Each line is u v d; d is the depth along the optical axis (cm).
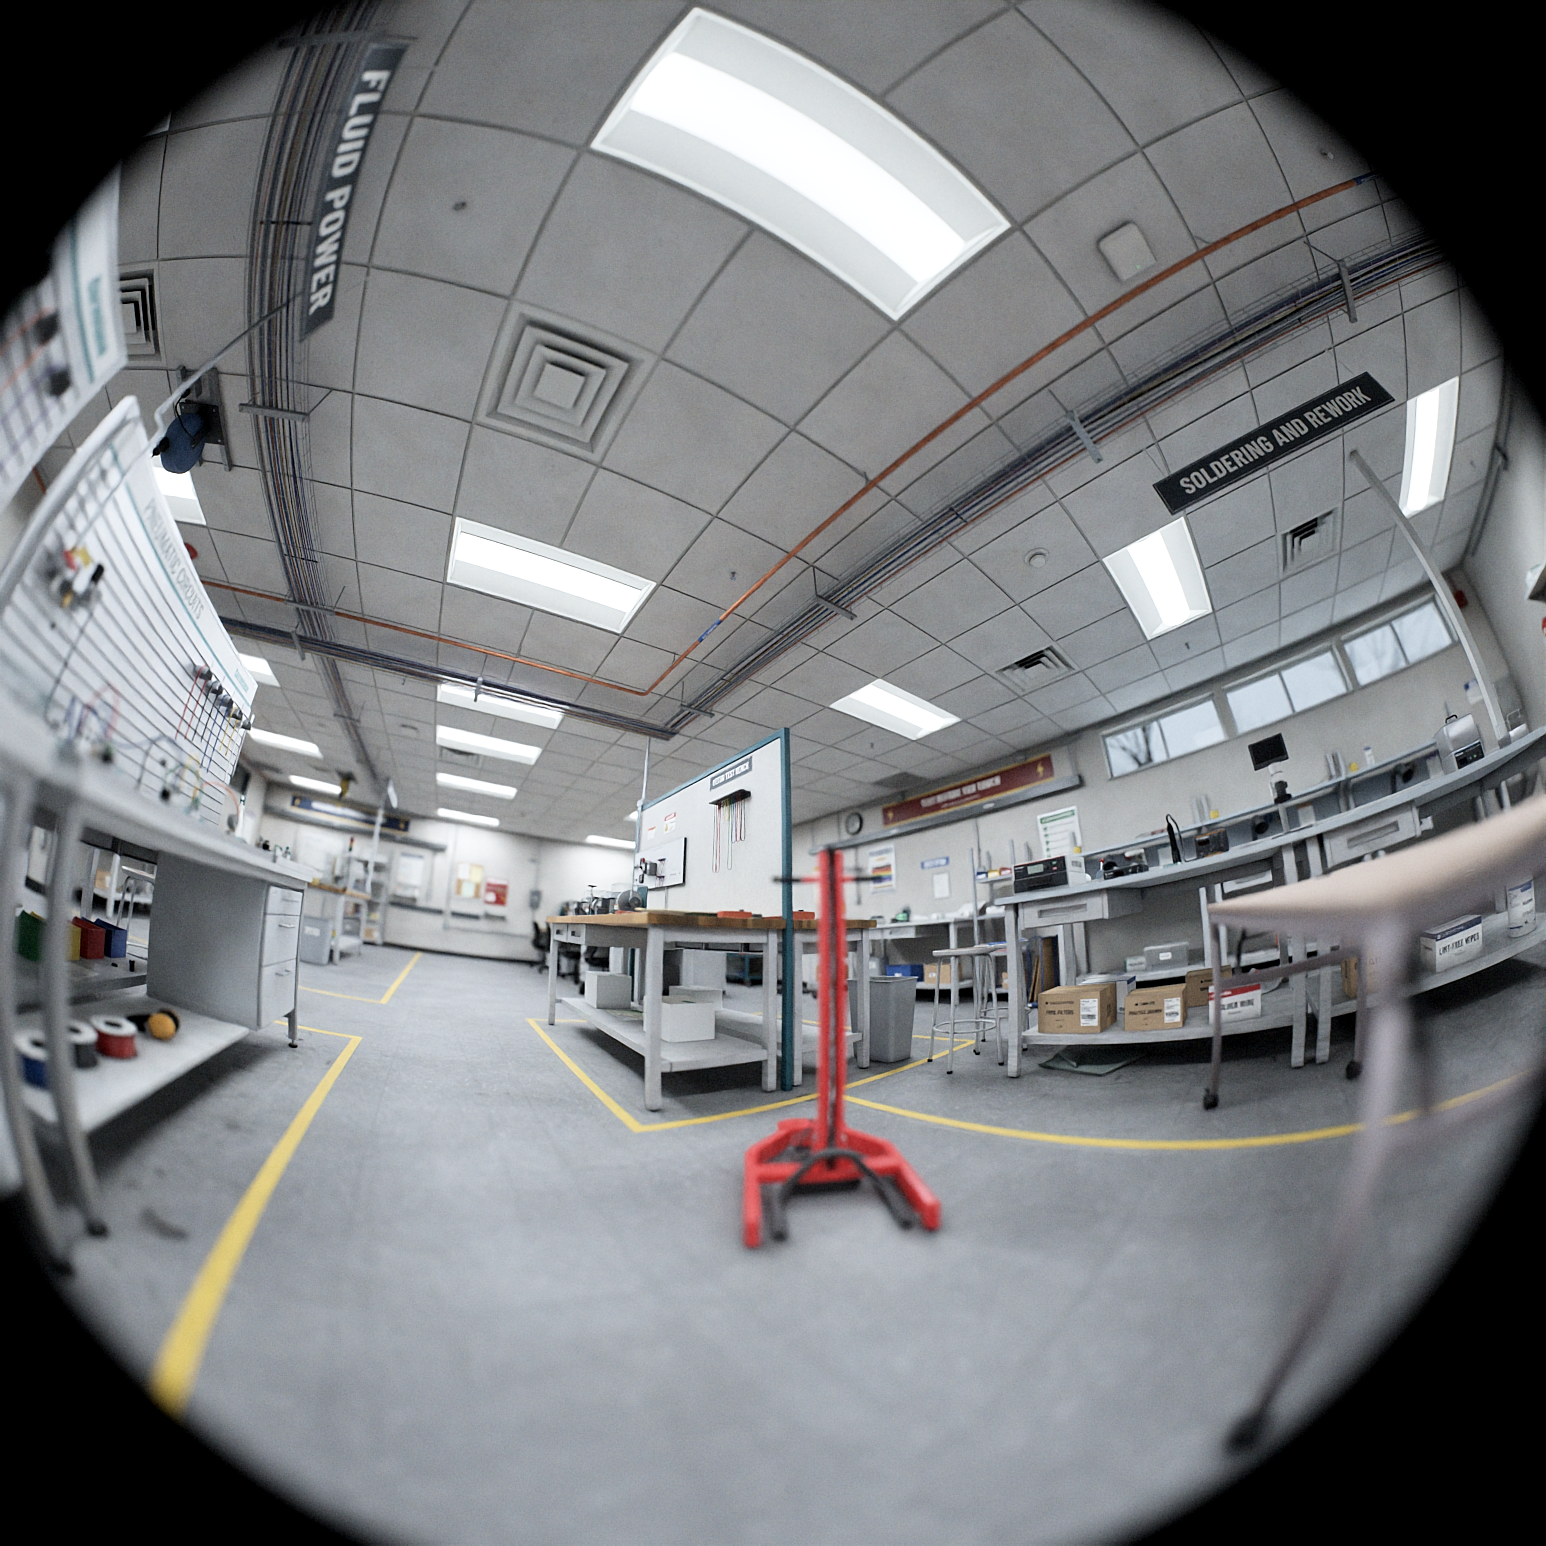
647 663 344.0
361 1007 243.8
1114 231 61.0
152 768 83.2
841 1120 106.6
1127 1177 70.5
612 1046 277.4
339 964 389.9
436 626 286.7
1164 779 346.3
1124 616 258.7
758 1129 151.2
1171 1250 37.1
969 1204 82.6
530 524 213.7
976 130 44.7
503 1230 68.1
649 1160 120.1
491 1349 31.2
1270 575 183.7
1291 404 82.5
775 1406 27.5
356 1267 37.3
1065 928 249.1
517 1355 31.6
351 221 53.2
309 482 140.5
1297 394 76.0
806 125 55.1
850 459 182.2
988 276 94.9
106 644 50.3
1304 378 66.8
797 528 223.5
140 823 44.6
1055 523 199.5
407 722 429.3
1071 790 430.4
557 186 68.5
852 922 252.0
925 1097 173.9
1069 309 97.0
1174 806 333.5
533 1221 75.0
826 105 47.7
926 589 261.1
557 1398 24.5
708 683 336.9
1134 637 278.1
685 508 211.5
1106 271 76.9
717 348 134.6
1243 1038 125.1
